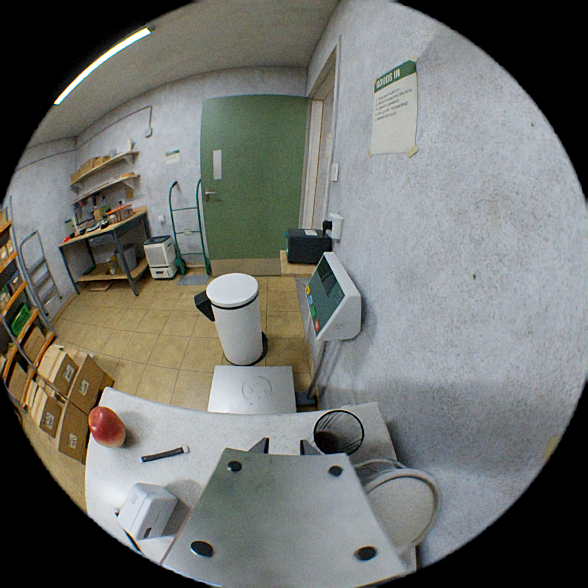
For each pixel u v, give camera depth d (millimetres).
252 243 1987
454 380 193
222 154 1387
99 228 1281
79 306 1405
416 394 275
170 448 192
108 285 1811
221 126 1210
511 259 112
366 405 301
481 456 85
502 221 116
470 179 150
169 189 1700
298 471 54
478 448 99
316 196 1996
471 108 82
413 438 245
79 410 419
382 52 160
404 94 199
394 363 364
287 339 1499
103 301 1581
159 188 1660
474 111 81
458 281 206
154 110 1024
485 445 90
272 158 1491
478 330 165
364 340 521
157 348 1251
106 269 1682
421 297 293
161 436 205
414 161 259
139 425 205
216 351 1332
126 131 1050
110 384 828
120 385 884
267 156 1472
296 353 1390
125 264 1504
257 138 1349
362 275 542
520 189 73
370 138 394
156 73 533
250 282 1063
